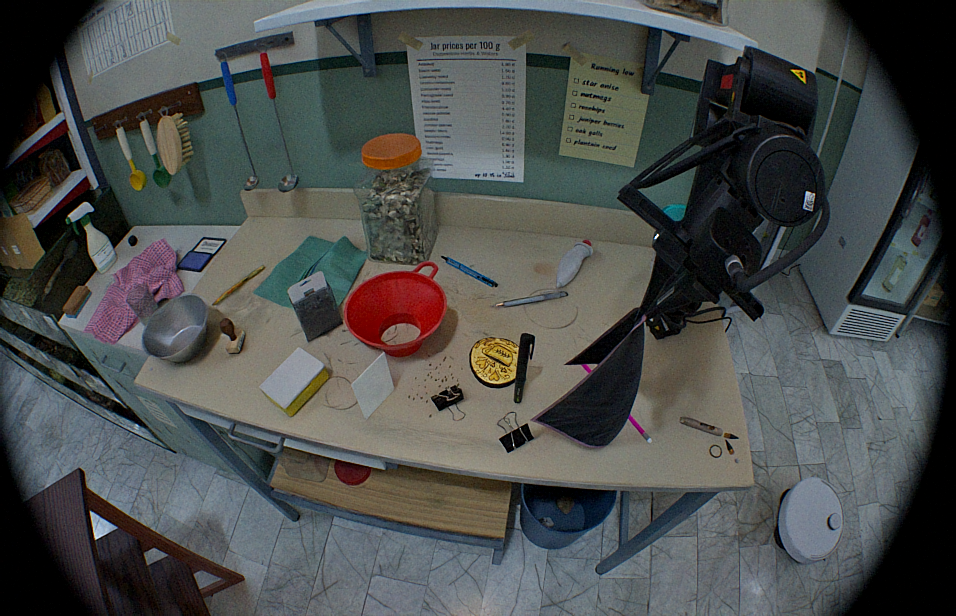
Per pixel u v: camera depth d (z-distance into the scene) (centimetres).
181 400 62.5
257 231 94.4
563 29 60.1
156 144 87.2
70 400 154.3
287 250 88.7
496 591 113.3
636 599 107.1
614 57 61.7
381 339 71.3
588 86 66.7
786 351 170.5
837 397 149.0
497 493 110.5
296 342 71.1
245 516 127.6
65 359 110.7
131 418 132.1
